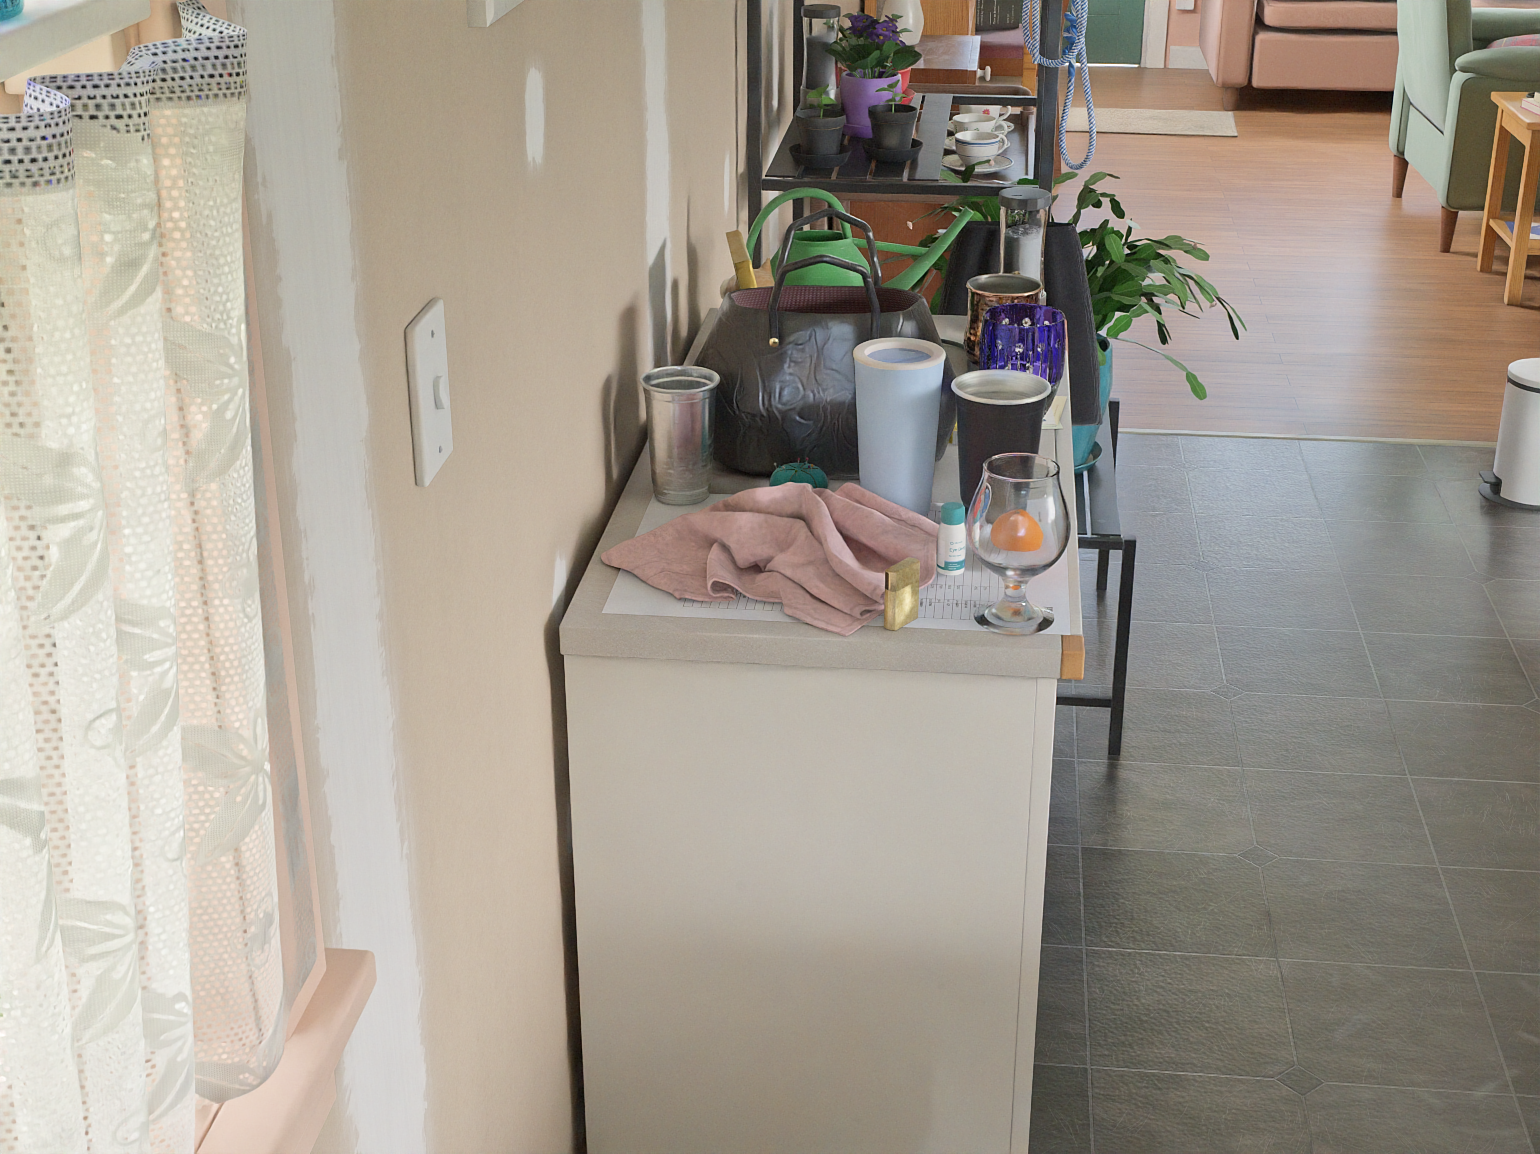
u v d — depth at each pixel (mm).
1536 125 5471
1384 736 3467
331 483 1261
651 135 2343
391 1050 1448
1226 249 6208
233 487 1005
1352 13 7754
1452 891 3039
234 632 1069
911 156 3182
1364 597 3966
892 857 1955
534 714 1865
